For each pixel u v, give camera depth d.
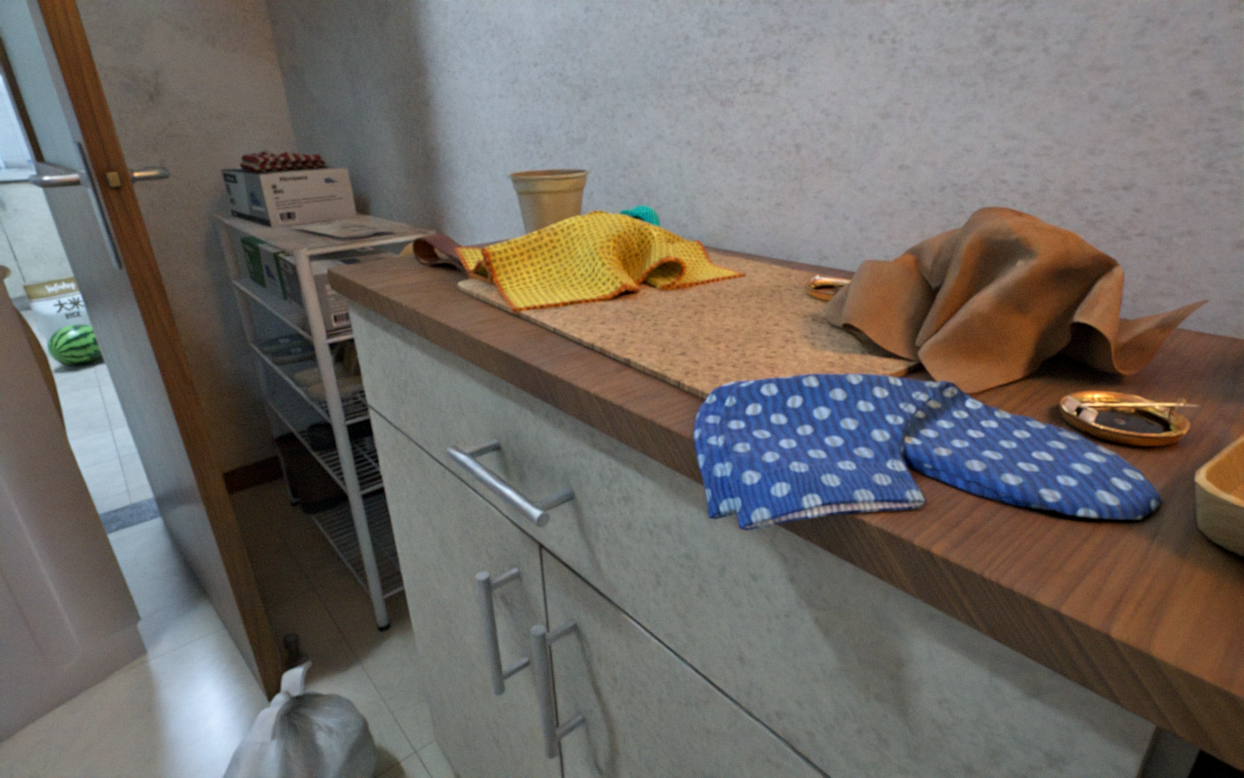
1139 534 0.242
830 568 0.290
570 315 0.507
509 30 0.967
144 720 1.282
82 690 1.348
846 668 0.299
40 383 1.201
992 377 0.371
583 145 0.909
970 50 0.515
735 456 0.293
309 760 0.999
